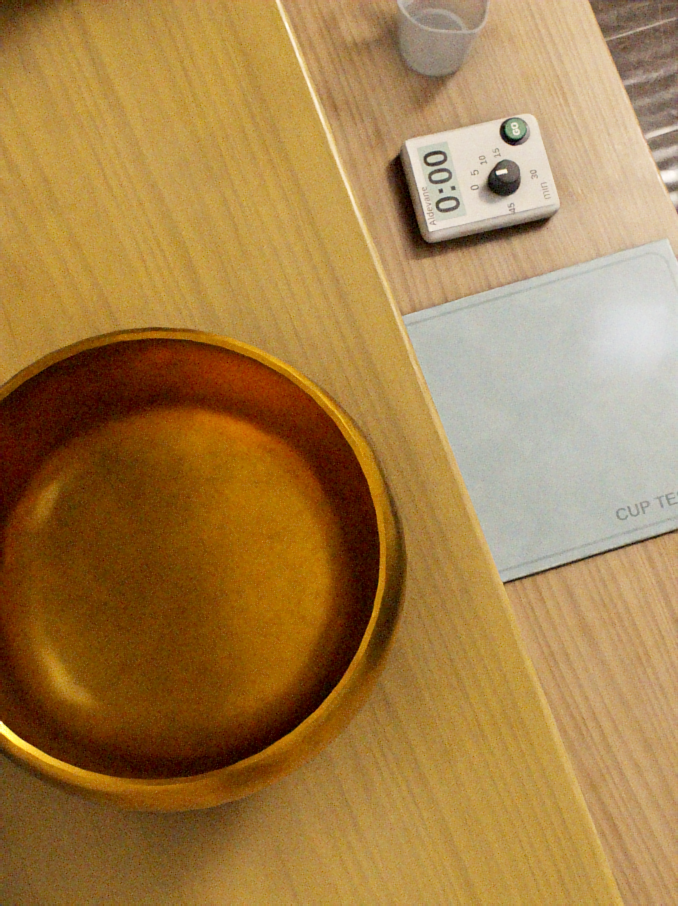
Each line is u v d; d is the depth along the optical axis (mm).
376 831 472
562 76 1314
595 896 469
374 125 1304
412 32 1321
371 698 480
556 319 1267
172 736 459
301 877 469
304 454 468
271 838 471
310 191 511
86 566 472
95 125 515
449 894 469
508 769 476
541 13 1325
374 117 1306
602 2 2281
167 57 520
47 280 505
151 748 456
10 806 473
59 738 447
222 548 473
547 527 1233
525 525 1234
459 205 1263
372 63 1315
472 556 488
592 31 1322
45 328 502
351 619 460
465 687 481
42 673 461
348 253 507
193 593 471
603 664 1219
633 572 1233
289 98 518
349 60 1316
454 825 472
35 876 469
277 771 406
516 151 1273
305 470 470
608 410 1252
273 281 505
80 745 450
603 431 1249
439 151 1272
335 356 501
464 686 481
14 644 460
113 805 411
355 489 453
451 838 472
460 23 1323
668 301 1270
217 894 468
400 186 1294
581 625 1225
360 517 456
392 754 476
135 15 523
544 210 1267
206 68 520
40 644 465
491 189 1266
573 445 1246
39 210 510
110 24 522
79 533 474
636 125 1306
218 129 515
